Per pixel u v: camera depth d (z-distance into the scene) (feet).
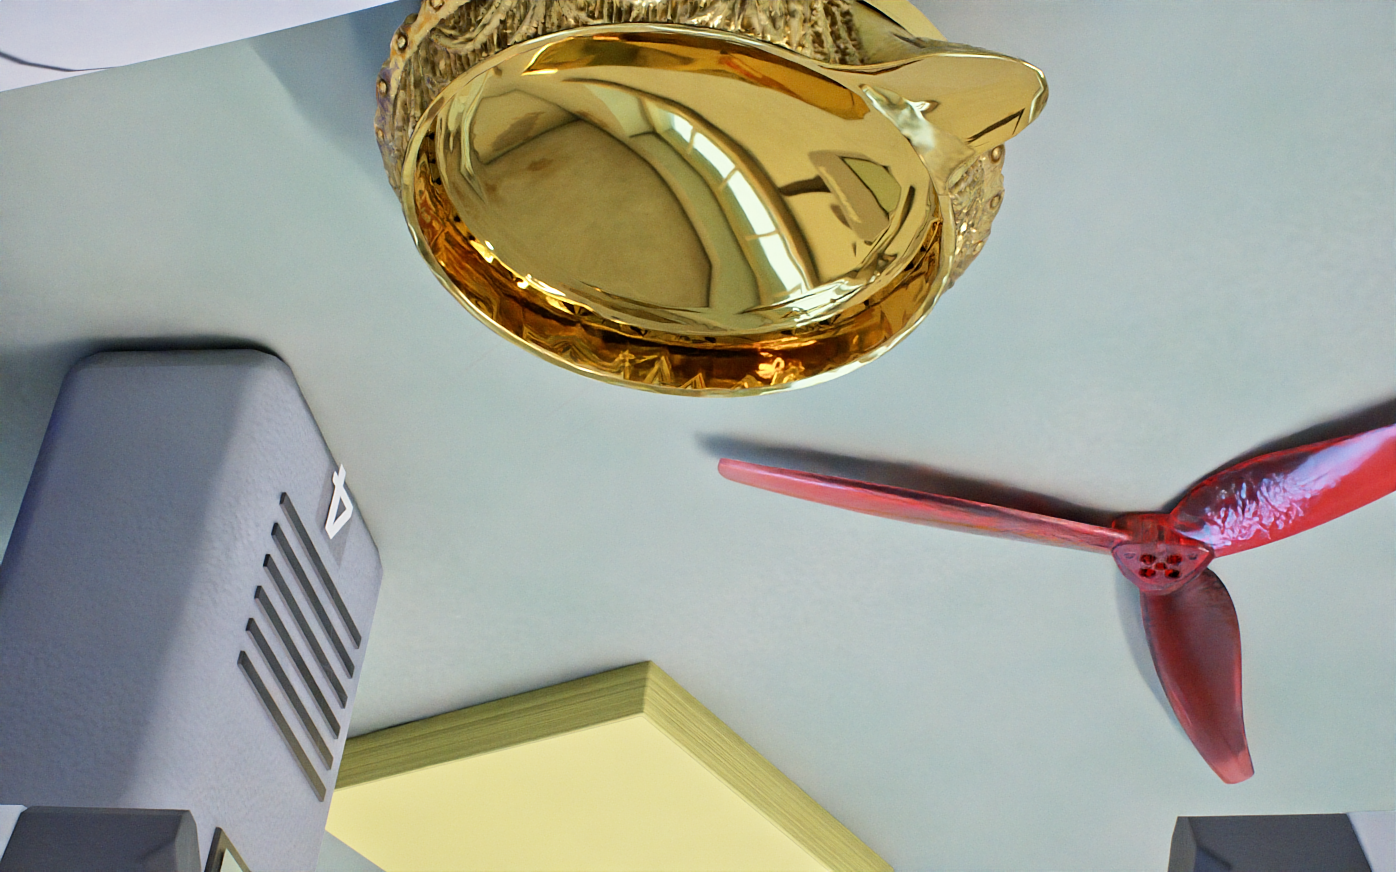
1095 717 1.303
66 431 1.109
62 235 1.087
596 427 1.152
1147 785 1.353
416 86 0.868
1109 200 0.990
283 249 1.076
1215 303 1.032
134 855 0.469
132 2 0.644
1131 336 1.055
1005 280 1.036
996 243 1.018
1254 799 1.351
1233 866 0.469
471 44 0.842
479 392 1.142
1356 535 1.148
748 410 1.128
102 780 0.992
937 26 0.926
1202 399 1.083
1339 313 1.027
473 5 0.848
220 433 1.091
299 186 1.042
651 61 0.889
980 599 1.228
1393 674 1.237
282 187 1.044
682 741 1.315
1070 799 1.375
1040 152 0.973
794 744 1.363
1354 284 1.012
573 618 1.287
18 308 1.133
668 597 1.260
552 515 1.214
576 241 0.957
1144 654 1.250
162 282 1.105
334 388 1.153
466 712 1.371
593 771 1.346
